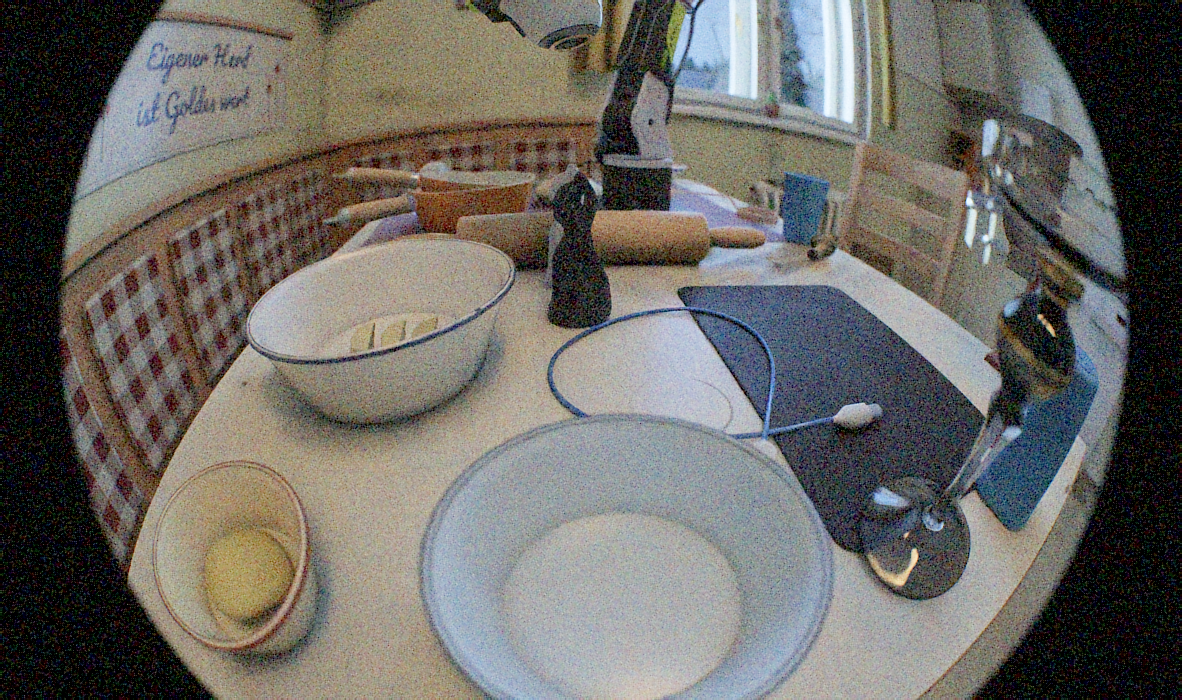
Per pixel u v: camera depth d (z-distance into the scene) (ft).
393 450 0.649
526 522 0.489
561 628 0.383
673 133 4.607
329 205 3.900
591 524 0.529
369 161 3.867
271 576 0.322
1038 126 0.432
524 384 0.844
